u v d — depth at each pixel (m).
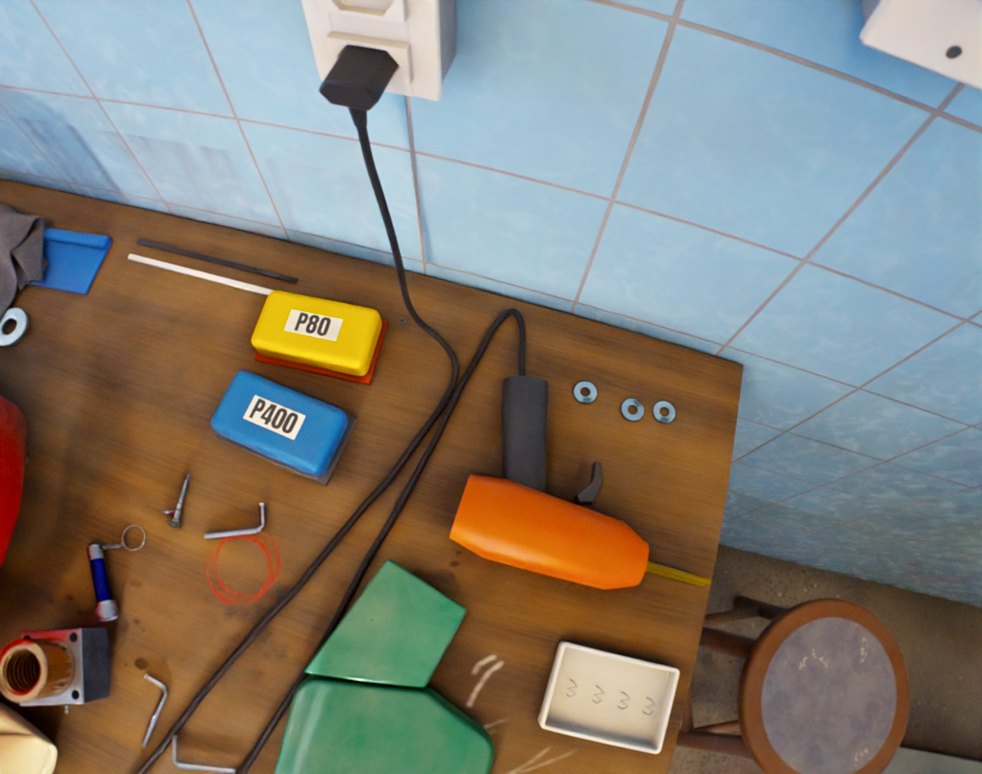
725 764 1.158
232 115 0.417
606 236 0.437
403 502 0.484
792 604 1.291
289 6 0.309
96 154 0.513
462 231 0.486
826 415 0.589
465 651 0.447
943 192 0.288
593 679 0.439
